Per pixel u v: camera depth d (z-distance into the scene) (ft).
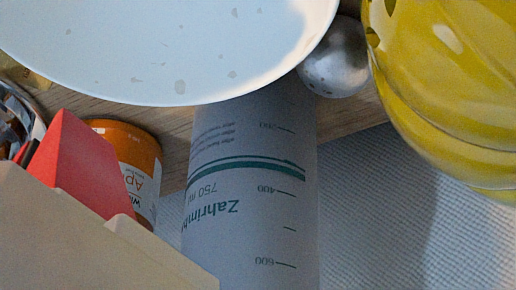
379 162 1.443
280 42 0.961
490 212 1.239
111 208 0.386
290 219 1.073
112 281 0.233
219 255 1.023
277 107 1.187
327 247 1.407
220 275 1.003
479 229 1.235
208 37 1.037
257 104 1.180
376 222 1.371
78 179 0.382
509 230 1.200
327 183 1.494
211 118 1.195
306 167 1.162
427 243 1.281
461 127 0.719
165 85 1.018
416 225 1.315
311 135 1.222
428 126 0.783
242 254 1.016
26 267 0.206
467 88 0.681
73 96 1.348
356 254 1.359
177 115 1.393
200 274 0.283
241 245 1.024
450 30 0.676
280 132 1.158
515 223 1.200
